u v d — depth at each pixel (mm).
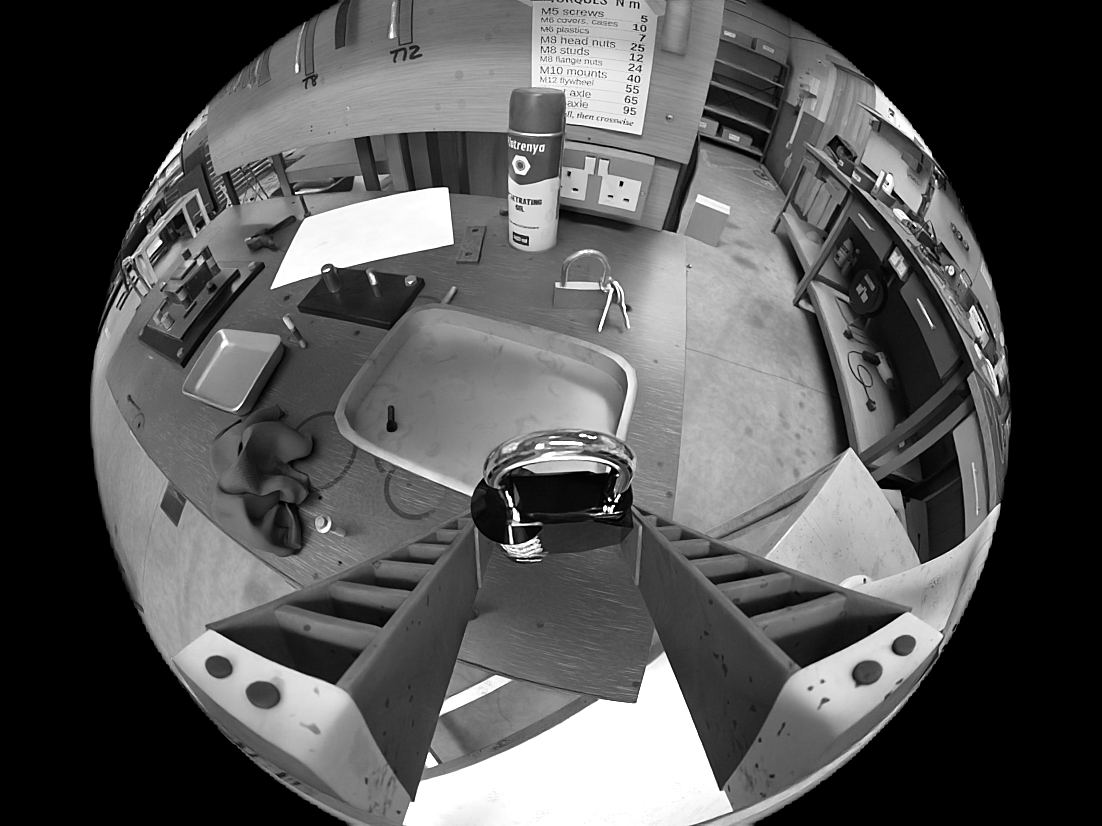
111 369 300
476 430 293
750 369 1553
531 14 242
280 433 242
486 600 228
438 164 538
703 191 2666
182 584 803
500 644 212
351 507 254
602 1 209
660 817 182
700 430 1358
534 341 336
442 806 187
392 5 193
